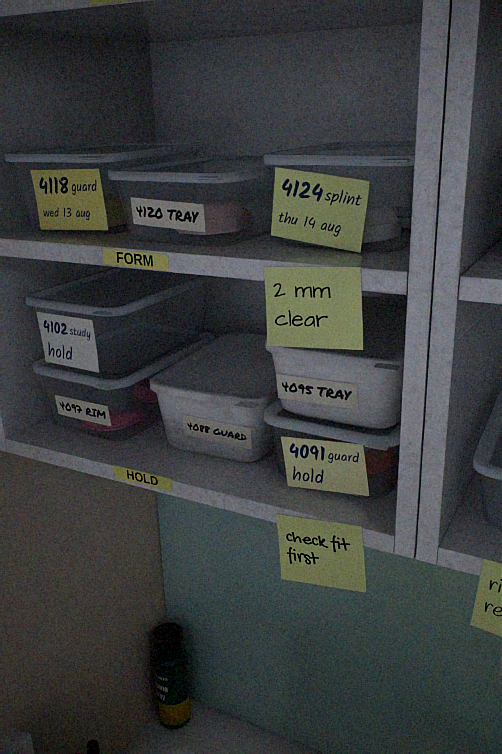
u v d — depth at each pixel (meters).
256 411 0.632
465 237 0.460
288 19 0.633
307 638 1.029
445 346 0.479
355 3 0.540
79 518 0.928
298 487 0.619
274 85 0.784
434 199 0.451
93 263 0.598
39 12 0.544
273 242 0.586
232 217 0.610
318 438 0.708
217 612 1.099
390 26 0.709
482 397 0.613
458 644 0.912
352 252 0.539
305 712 1.080
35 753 0.918
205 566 1.079
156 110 0.862
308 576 0.592
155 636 1.090
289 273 0.514
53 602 0.906
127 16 0.581
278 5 0.540
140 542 1.062
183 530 1.076
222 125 0.828
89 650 0.989
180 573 1.109
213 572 1.075
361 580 0.571
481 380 0.595
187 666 1.122
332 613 0.992
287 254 0.538
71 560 0.926
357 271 0.490
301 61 0.761
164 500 1.074
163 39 0.792
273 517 0.595
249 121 0.811
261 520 0.998
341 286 0.499
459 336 0.489
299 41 0.756
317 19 0.639
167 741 1.118
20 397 0.737
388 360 0.536
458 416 0.528
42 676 0.908
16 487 0.819
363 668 0.998
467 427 0.569
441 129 0.436
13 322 0.714
